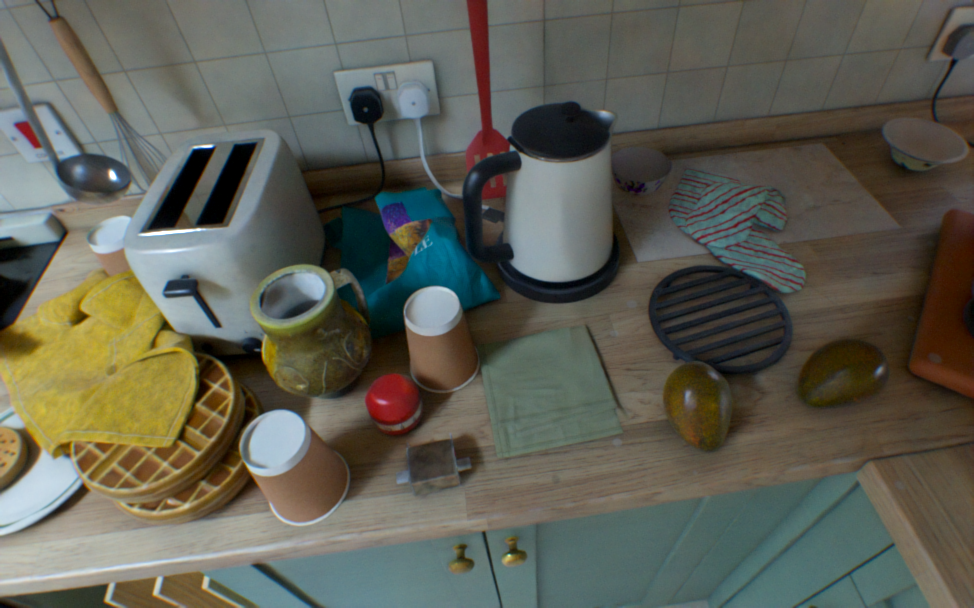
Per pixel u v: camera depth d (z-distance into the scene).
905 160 0.878
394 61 0.788
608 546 0.820
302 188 0.760
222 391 0.594
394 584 0.827
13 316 0.799
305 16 0.726
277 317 0.608
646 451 0.600
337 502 0.577
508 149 0.824
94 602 0.841
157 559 0.550
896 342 0.676
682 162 0.946
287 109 0.821
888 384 0.637
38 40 0.700
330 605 0.873
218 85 0.779
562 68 0.829
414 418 0.619
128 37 0.714
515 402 0.646
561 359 0.683
